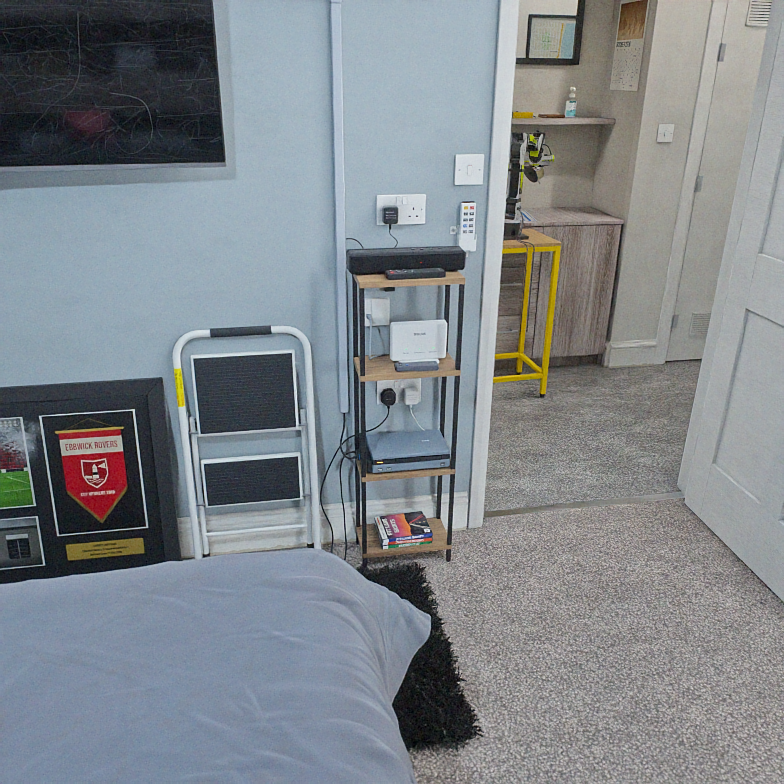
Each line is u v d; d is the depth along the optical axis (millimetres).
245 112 1895
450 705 1800
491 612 2174
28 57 1666
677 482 2880
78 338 2058
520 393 3673
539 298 3783
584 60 3751
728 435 2454
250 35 1823
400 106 1960
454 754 1716
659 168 3599
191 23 1705
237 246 2035
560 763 1695
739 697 1879
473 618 2149
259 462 2253
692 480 2663
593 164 3990
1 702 1105
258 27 1819
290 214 2025
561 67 3744
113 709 1095
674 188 3658
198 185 1949
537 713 1829
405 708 1801
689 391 3716
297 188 2000
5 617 1271
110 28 1674
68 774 992
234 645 1221
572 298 3818
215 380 2151
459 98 1980
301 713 1071
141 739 1043
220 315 2107
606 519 2635
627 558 2423
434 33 1900
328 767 989
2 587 1360
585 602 2218
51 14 1636
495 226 2135
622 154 3689
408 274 1969
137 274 2015
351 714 1085
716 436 2499
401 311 2206
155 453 2177
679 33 3345
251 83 1869
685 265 3852
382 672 1365
